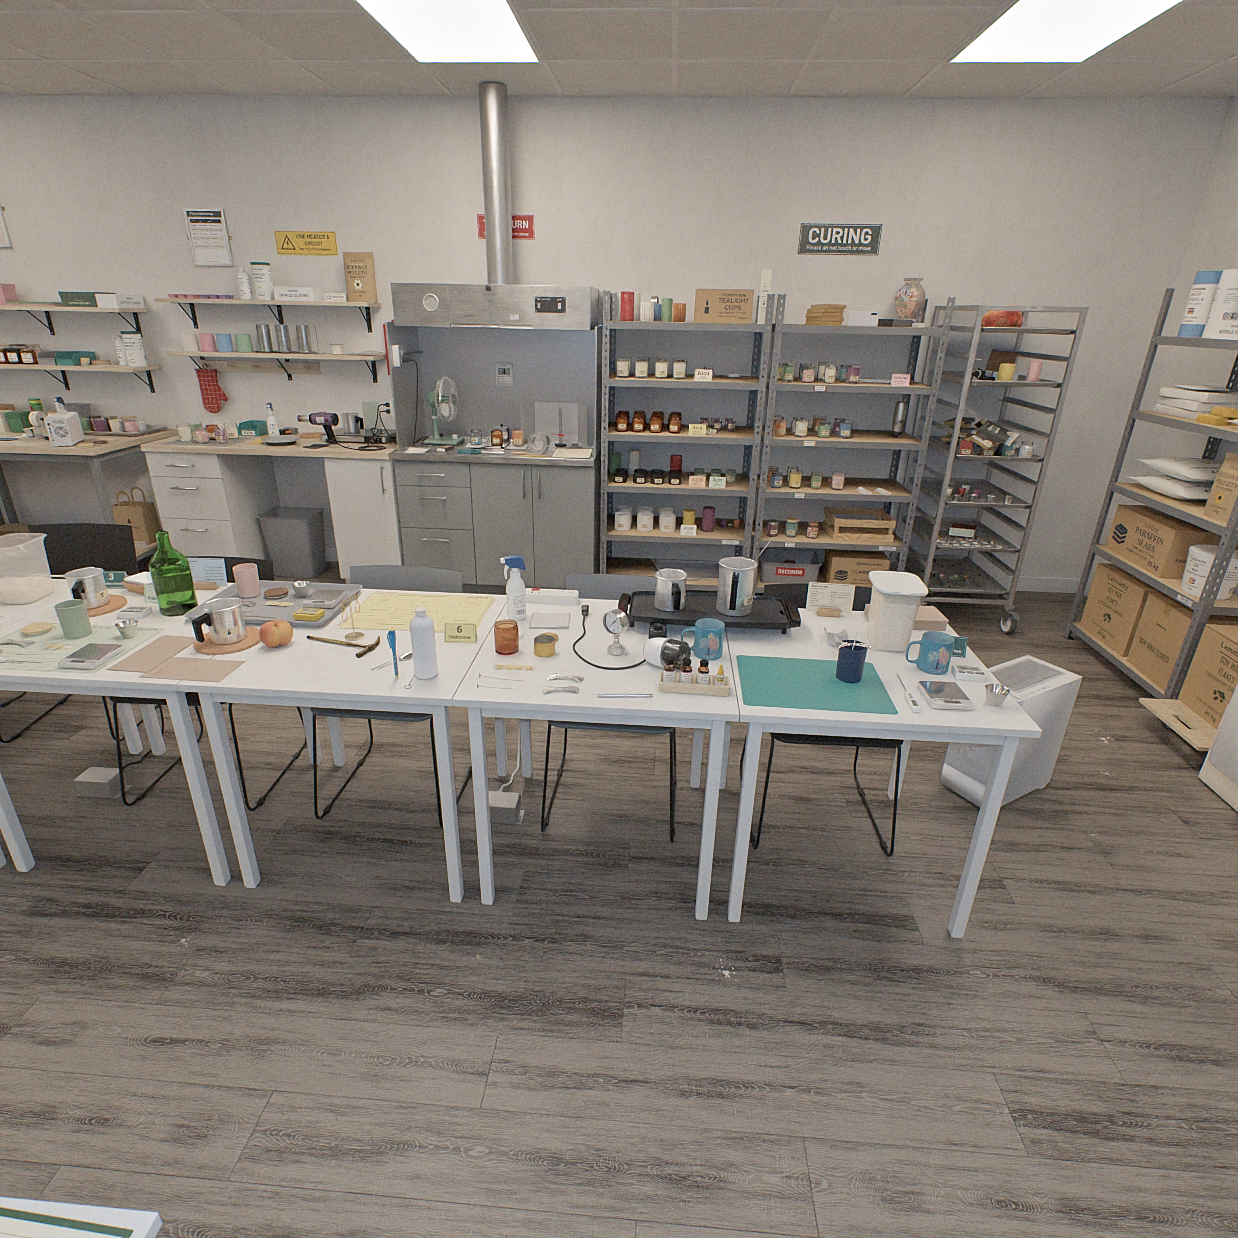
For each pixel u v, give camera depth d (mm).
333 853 2399
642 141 3987
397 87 3829
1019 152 3881
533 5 2755
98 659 2012
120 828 2493
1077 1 2591
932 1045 1808
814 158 3960
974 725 1813
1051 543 4702
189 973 1961
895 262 4130
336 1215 1447
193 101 4069
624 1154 1561
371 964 1999
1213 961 2062
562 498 4207
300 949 2040
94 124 4150
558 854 2415
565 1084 1700
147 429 4727
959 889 2078
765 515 4767
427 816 2582
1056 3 2611
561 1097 1672
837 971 2006
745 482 4397
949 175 3946
